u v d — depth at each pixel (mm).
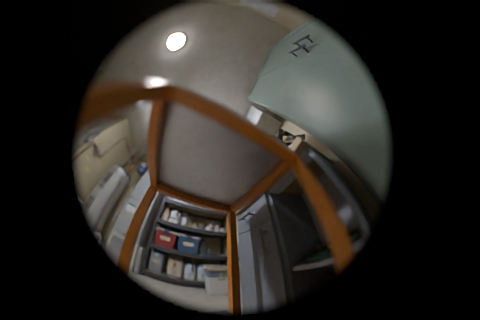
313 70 204
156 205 1204
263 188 369
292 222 349
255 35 770
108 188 768
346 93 107
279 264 197
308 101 234
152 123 201
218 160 325
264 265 246
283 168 310
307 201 479
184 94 172
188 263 848
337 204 290
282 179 412
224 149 301
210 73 1142
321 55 153
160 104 177
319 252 156
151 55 773
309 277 118
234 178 380
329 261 85
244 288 222
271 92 514
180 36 665
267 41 819
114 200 835
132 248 132
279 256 222
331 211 121
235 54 979
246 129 227
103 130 787
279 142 271
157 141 243
